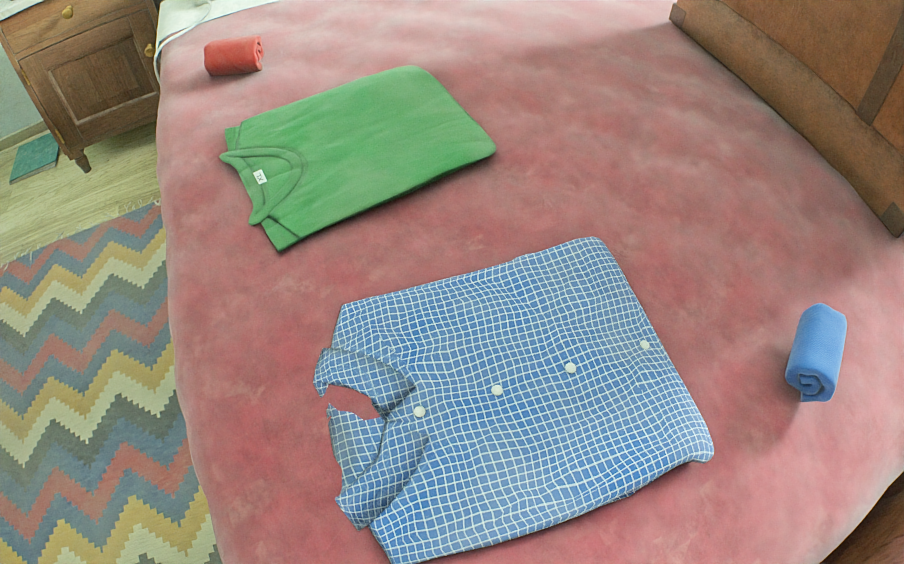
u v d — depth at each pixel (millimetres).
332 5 869
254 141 612
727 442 406
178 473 867
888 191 539
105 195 1308
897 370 443
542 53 744
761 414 416
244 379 434
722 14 726
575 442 394
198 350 452
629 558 350
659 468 367
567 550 357
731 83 747
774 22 586
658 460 369
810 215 569
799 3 526
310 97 661
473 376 429
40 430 892
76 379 969
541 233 539
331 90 670
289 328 459
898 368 444
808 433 407
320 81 712
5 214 1275
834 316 414
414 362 436
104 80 1175
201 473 388
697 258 520
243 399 424
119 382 971
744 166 609
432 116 635
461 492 368
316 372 438
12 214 1274
